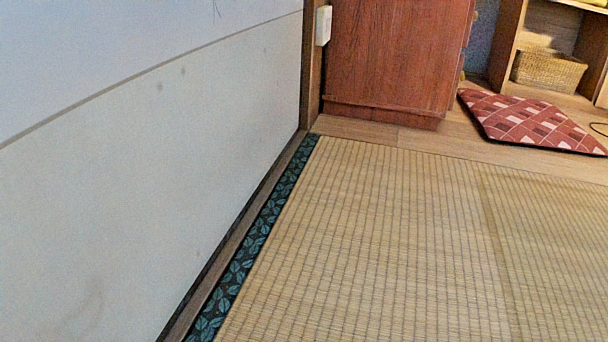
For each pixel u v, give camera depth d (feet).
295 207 1.885
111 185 0.796
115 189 0.813
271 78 1.827
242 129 1.574
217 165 1.386
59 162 0.625
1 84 0.465
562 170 2.349
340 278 1.466
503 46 3.813
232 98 1.406
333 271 1.500
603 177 2.283
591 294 1.329
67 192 0.658
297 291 1.398
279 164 2.233
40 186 0.585
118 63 0.740
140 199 0.924
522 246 1.637
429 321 1.270
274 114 1.997
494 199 2.001
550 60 3.469
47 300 0.622
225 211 1.548
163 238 1.072
